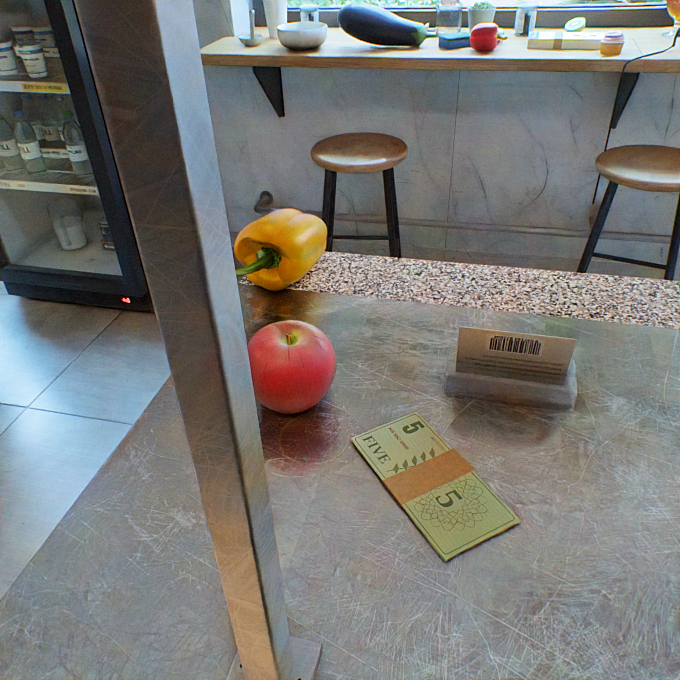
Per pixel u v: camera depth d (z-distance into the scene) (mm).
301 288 652
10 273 2256
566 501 415
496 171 2232
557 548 386
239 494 227
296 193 2483
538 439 461
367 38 1915
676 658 331
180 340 189
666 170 1704
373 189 2389
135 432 484
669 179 1651
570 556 381
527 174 2211
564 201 2234
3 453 1731
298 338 473
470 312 602
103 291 2193
